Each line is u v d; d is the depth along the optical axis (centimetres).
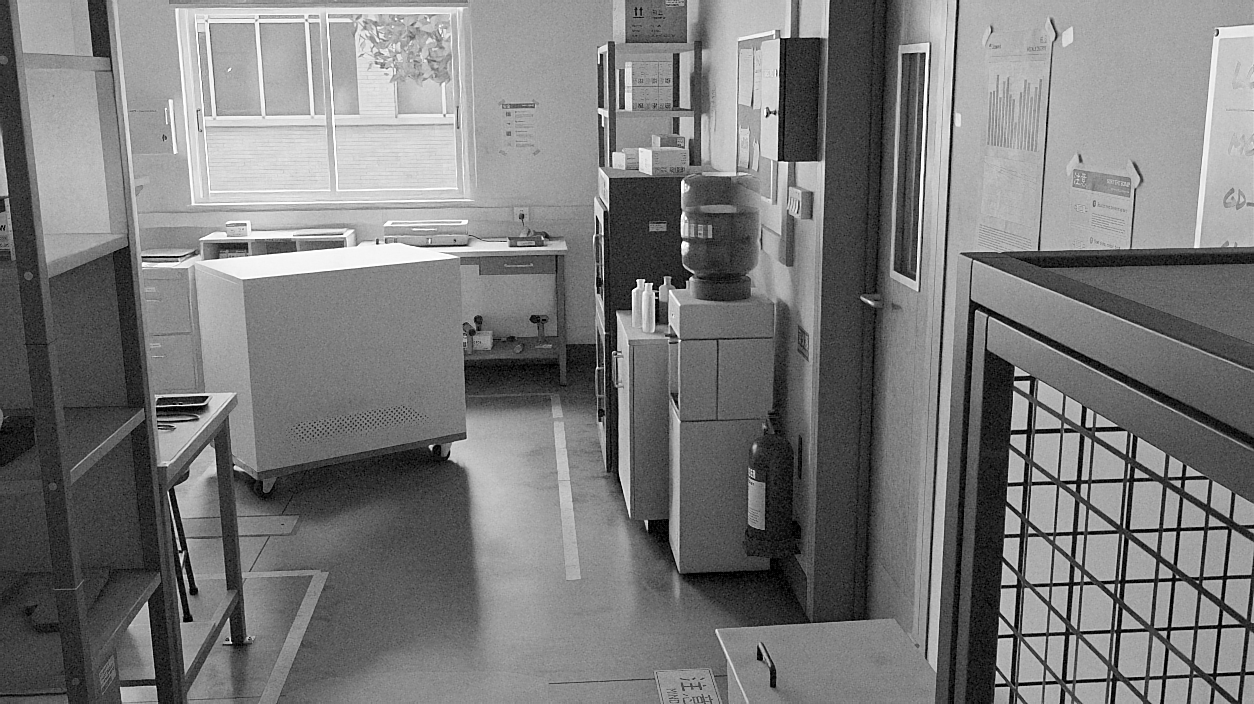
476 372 727.7
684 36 575.8
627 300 506.3
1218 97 151.3
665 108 584.6
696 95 575.2
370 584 421.3
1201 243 155.9
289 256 546.0
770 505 394.6
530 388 688.6
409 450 574.5
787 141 364.3
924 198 316.9
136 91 694.8
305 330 502.9
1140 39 172.8
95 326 278.7
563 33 706.6
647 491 461.2
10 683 238.5
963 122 243.3
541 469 544.6
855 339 366.8
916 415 328.1
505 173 721.2
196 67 704.5
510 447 577.8
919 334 323.8
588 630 384.5
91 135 269.7
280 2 689.0
